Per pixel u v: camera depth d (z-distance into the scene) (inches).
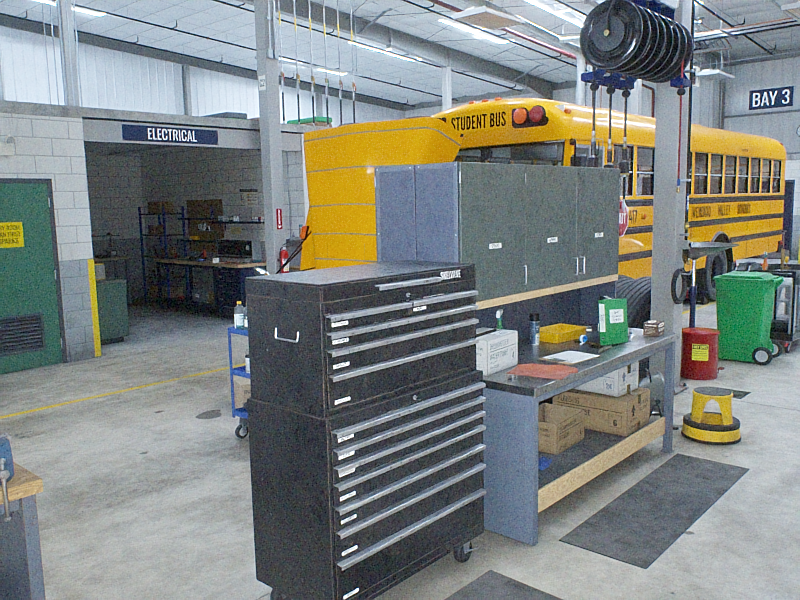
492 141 346.56
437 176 153.54
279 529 120.65
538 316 185.61
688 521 158.22
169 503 174.80
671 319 258.76
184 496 178.82
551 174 176.45
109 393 280.24
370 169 283.72
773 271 322.14
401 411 120.19
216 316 467.31
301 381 113.03
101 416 249.48
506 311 187.46
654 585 132.91
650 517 160.62
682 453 200.64
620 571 138.17
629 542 149.23
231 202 490.02
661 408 223.27
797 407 241.19
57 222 331.00
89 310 345.17
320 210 302.87
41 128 322.70
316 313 108.69
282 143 424.38
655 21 217.43
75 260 338.46
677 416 234.39
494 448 152.43
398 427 120.66
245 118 472.27
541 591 131.37
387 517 121.07
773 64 895.39
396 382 121.89
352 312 112.00
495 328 184.26
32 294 324.74
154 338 396.20
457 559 141.56
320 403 110.50
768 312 306.82
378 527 119.57
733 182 495.69
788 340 321.09
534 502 147.75
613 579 135.33
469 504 138.71
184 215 531.88
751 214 526.37
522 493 148.85
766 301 301.74
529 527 148.78
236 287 449.68
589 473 168.41
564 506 167.90
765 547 146.23
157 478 191.13
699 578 134.98
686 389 266.78
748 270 677.79
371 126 285.77
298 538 117.33
